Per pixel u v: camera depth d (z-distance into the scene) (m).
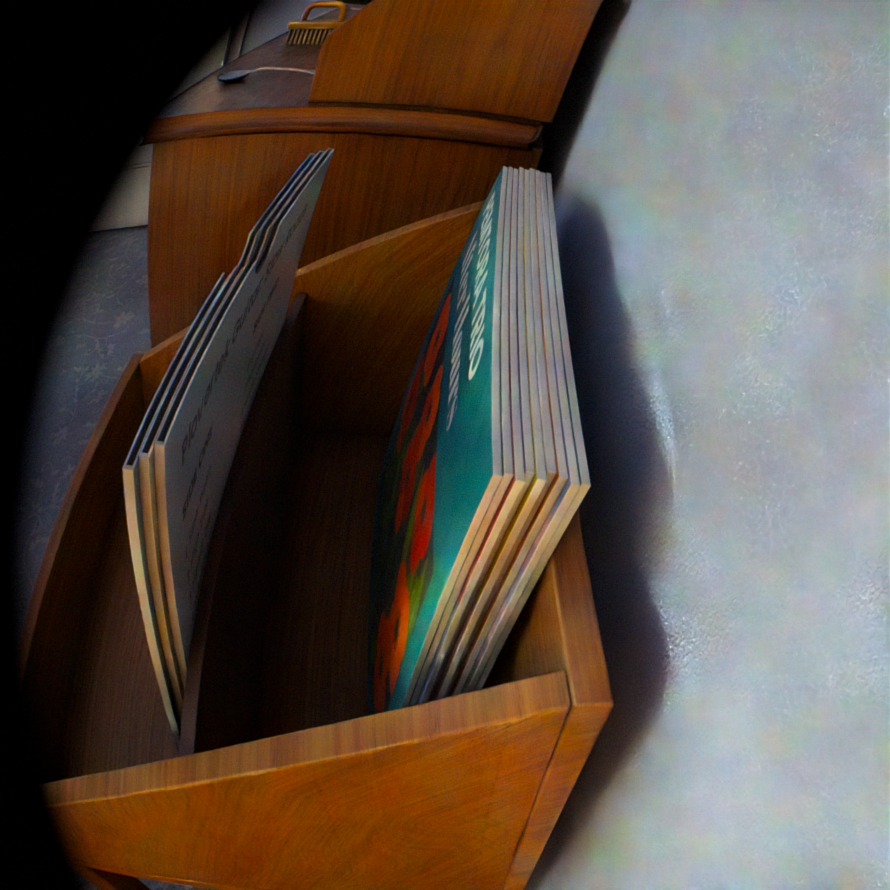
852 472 0.177
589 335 0.410
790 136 0.209
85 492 0.329
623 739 0.320
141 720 0.333
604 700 0.242
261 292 0.284
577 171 0.518
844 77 0.181
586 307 0.425
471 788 0.268
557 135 0.661
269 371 0.391
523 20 0.429
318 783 0.230
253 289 0.258
